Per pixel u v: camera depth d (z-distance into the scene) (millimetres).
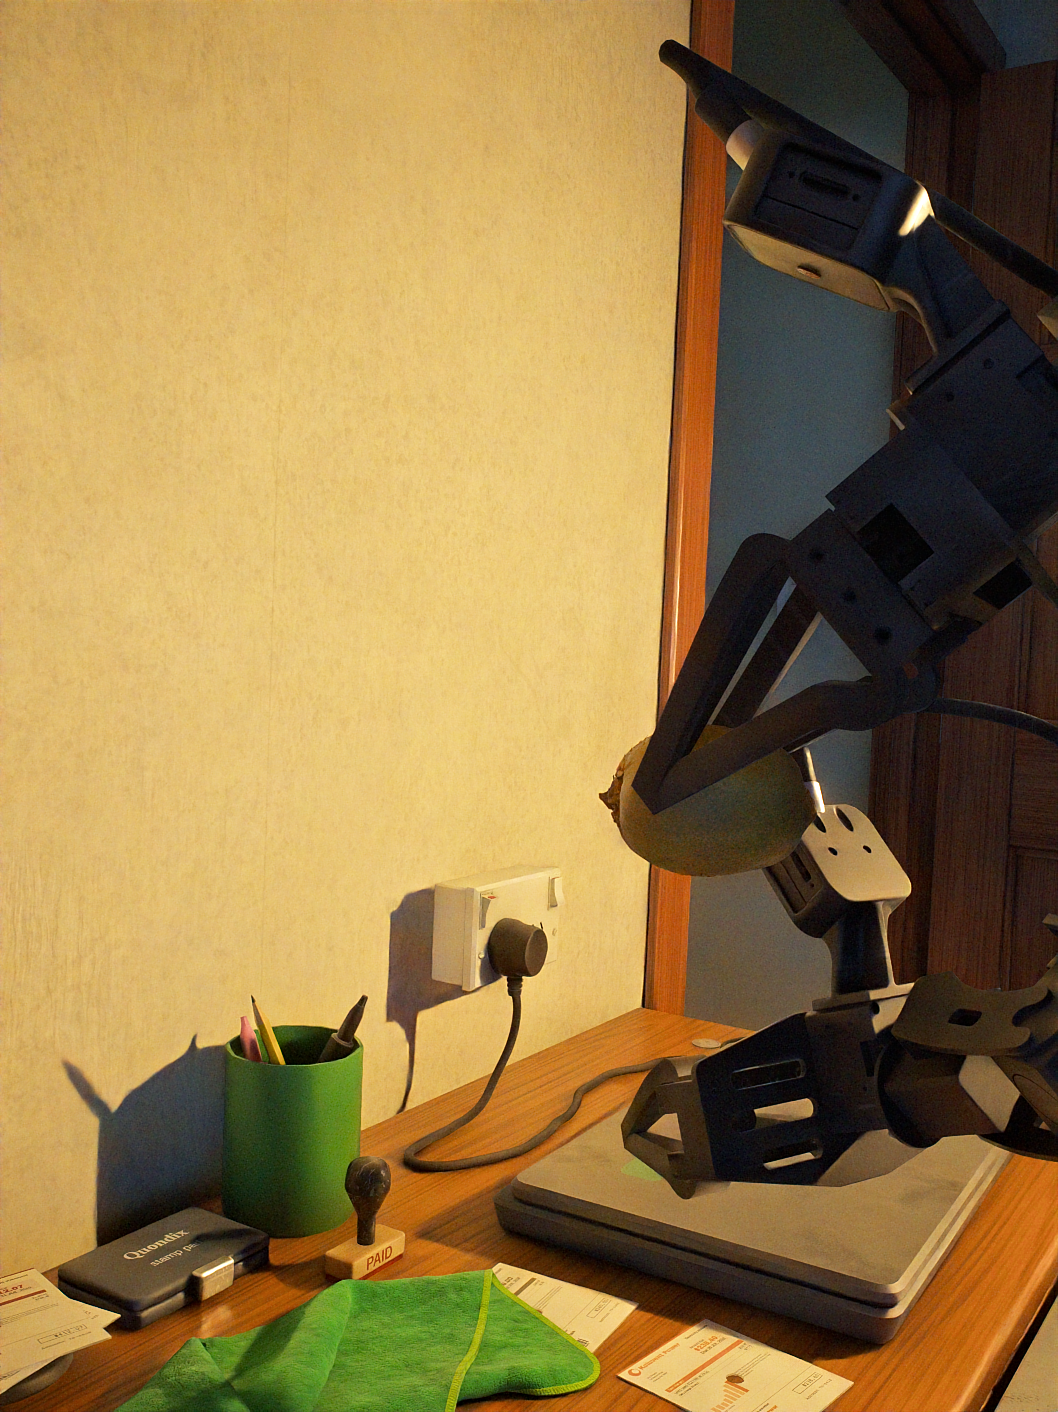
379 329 919
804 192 346
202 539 797
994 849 2033
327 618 894
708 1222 735
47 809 718
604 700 1213
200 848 813
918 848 2146
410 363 949
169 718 785
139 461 754
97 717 742
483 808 1063
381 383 924
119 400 740
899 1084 492
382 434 929
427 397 968
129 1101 779
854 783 2282
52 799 720
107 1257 705
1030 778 2002
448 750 1019
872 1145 533
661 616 1295
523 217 1055
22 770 703
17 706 698
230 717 826
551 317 1098
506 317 1044
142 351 751
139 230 743
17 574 693
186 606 790
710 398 1316
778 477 2342
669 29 1231
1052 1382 673
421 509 971
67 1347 609
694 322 1277
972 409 340
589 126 1127
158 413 763
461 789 1036
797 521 2325
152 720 775
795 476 2325
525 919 1015
